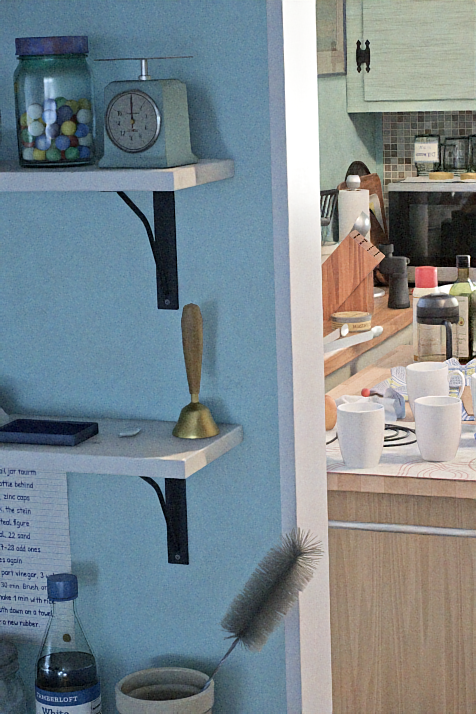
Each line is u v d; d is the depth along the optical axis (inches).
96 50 72.14
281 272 70.86
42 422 72.48
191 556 74.73
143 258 73.06
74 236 73.99
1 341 76.11
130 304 73.64
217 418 73.17
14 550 77.67
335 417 133.05
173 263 72.47
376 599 124.25
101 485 75.64
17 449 69.58
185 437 70.36
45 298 74.99
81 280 74.24
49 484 76.46
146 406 74.22
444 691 123.68
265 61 69.69
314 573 75.05
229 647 74.87
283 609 69.93
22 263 75.08
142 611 76.04
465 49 200.24
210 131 71.03
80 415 75.40
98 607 76.77
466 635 122.36
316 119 73.37
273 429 72.37
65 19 72.38
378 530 120.02
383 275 205.53
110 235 73.40
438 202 200.23
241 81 70.19
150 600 75.80
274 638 74.05
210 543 74.31
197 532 74.43
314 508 74.77
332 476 120.62
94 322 74.38
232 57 70.14
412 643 123.89
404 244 202.73
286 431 72.02
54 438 69.93
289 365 71.46
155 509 74.94
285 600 69.55
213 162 68.87
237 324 72.11
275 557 69.49
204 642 75.25
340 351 161.09
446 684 123.54
